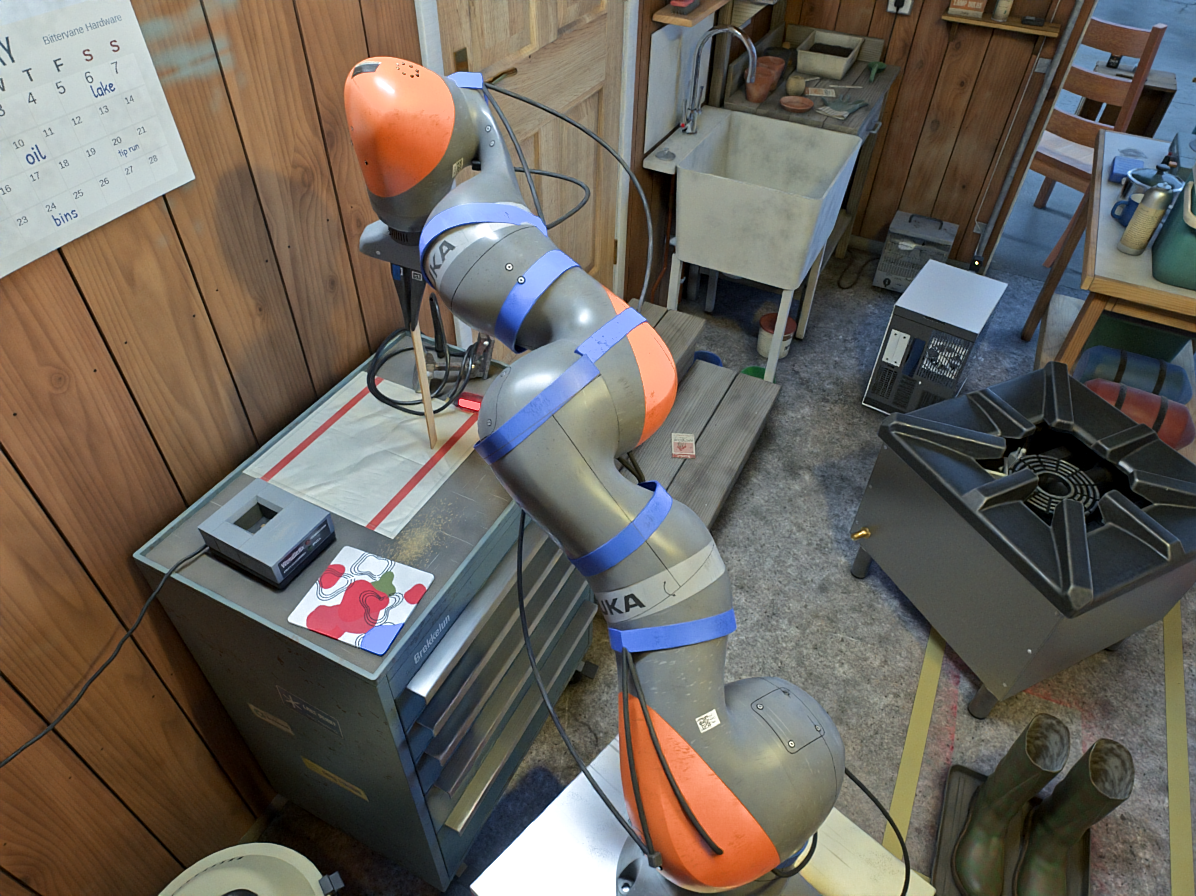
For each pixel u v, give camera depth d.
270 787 1.804
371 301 1.559
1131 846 1.879
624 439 0.783
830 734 0.793
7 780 1.161
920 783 1.974
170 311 1.150
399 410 1.474
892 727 2.080
